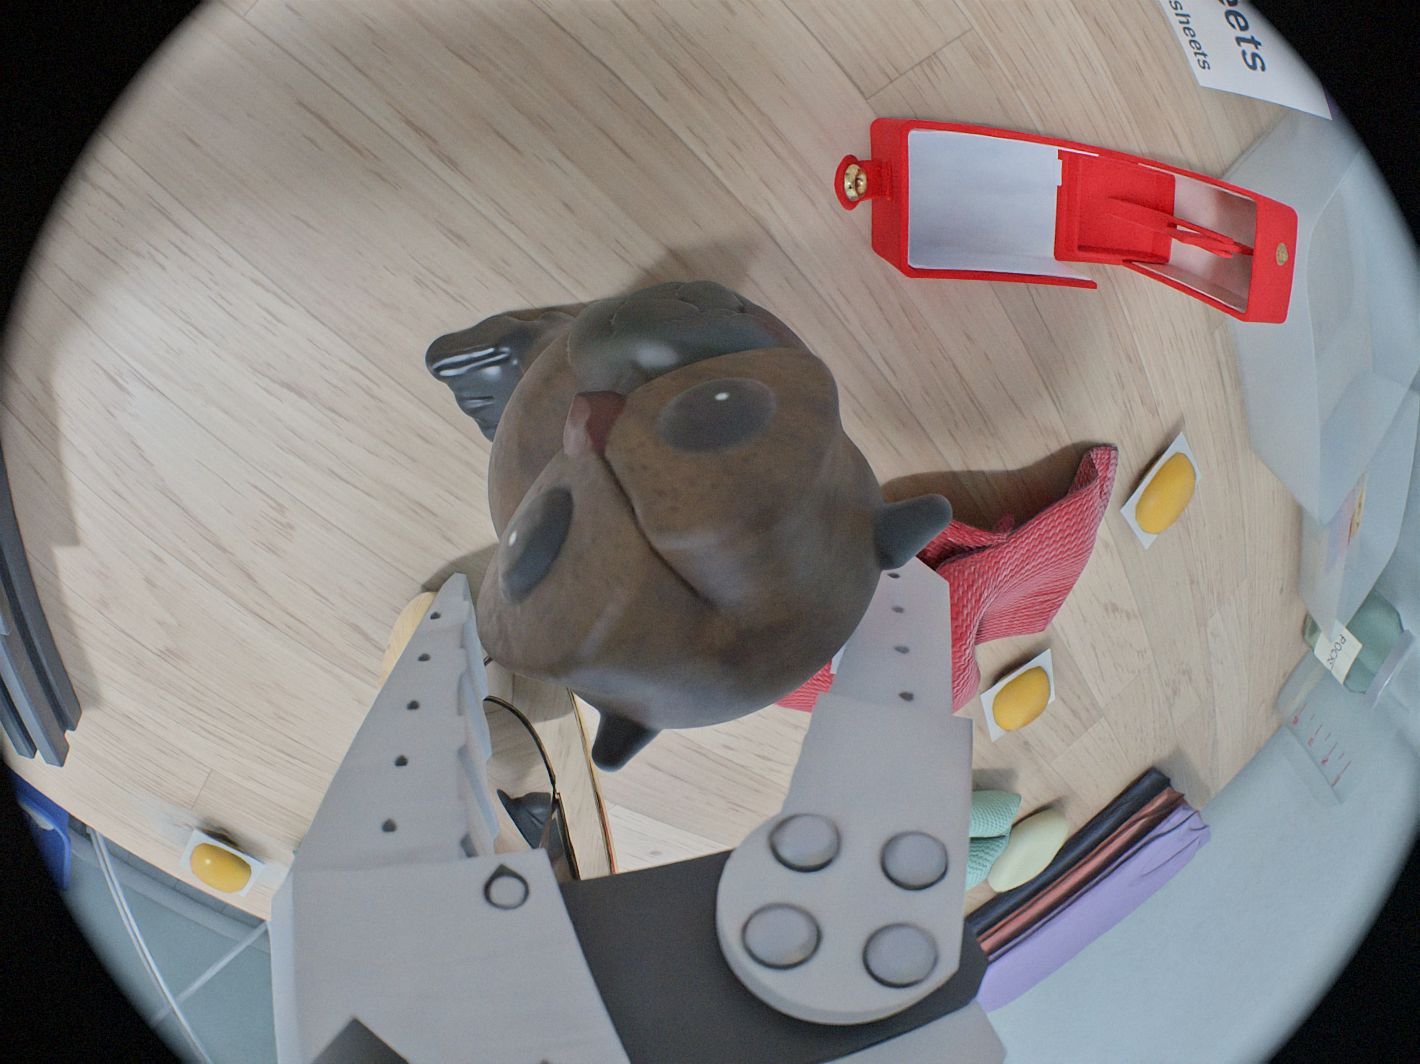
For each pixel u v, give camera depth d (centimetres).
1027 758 33.3
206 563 15.0
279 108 10.0
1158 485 22.6
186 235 10.6
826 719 6.9
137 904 129.2
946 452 20.3
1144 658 32.1
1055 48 13.6
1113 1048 49.7
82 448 11.8
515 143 12.4
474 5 10.2
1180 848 48.0
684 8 11.6
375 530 16.4
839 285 16.5
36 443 10.9
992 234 15.7
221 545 15.0
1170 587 29.2
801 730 25.5
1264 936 45.3
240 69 8.9
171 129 8.9
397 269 13.2
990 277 14.0
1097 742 35.7
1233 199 13.7
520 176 12.9
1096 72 14.2
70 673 14.7
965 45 13.3
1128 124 15.4
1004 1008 62.2
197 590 15.3
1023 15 12.9
